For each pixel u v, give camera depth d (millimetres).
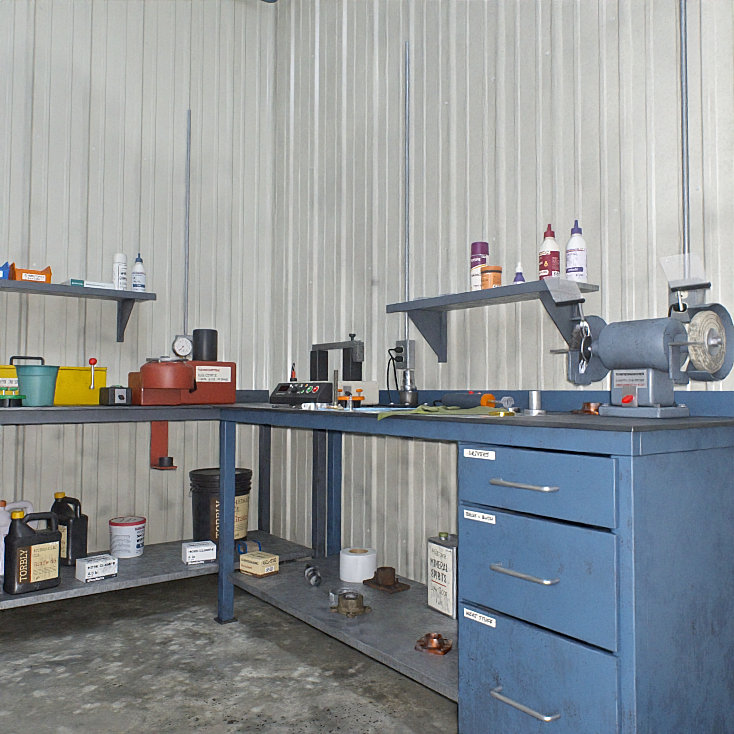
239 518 3193
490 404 2324
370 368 3039
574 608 1375
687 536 1438
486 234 2513
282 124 3798
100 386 2914
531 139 2357
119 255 3158
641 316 2003
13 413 2405
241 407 2588
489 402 2309
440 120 2736
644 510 1320
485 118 2532
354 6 3251
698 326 1533
